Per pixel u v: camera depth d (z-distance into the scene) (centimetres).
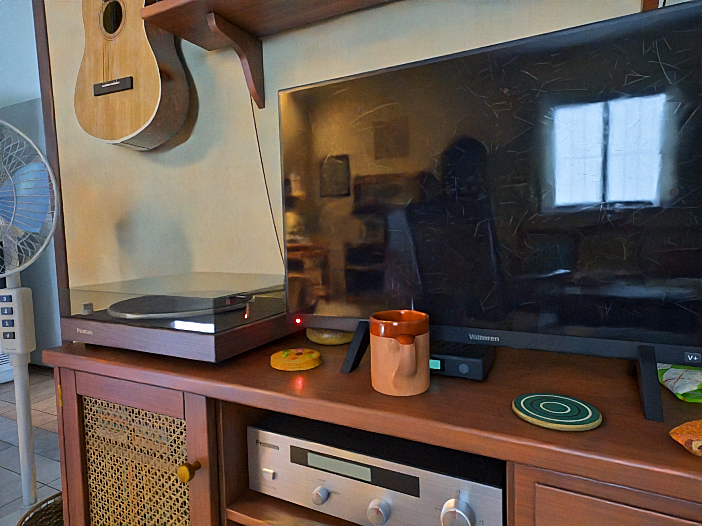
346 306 75.1
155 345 76.2
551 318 60.3
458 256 65.5
